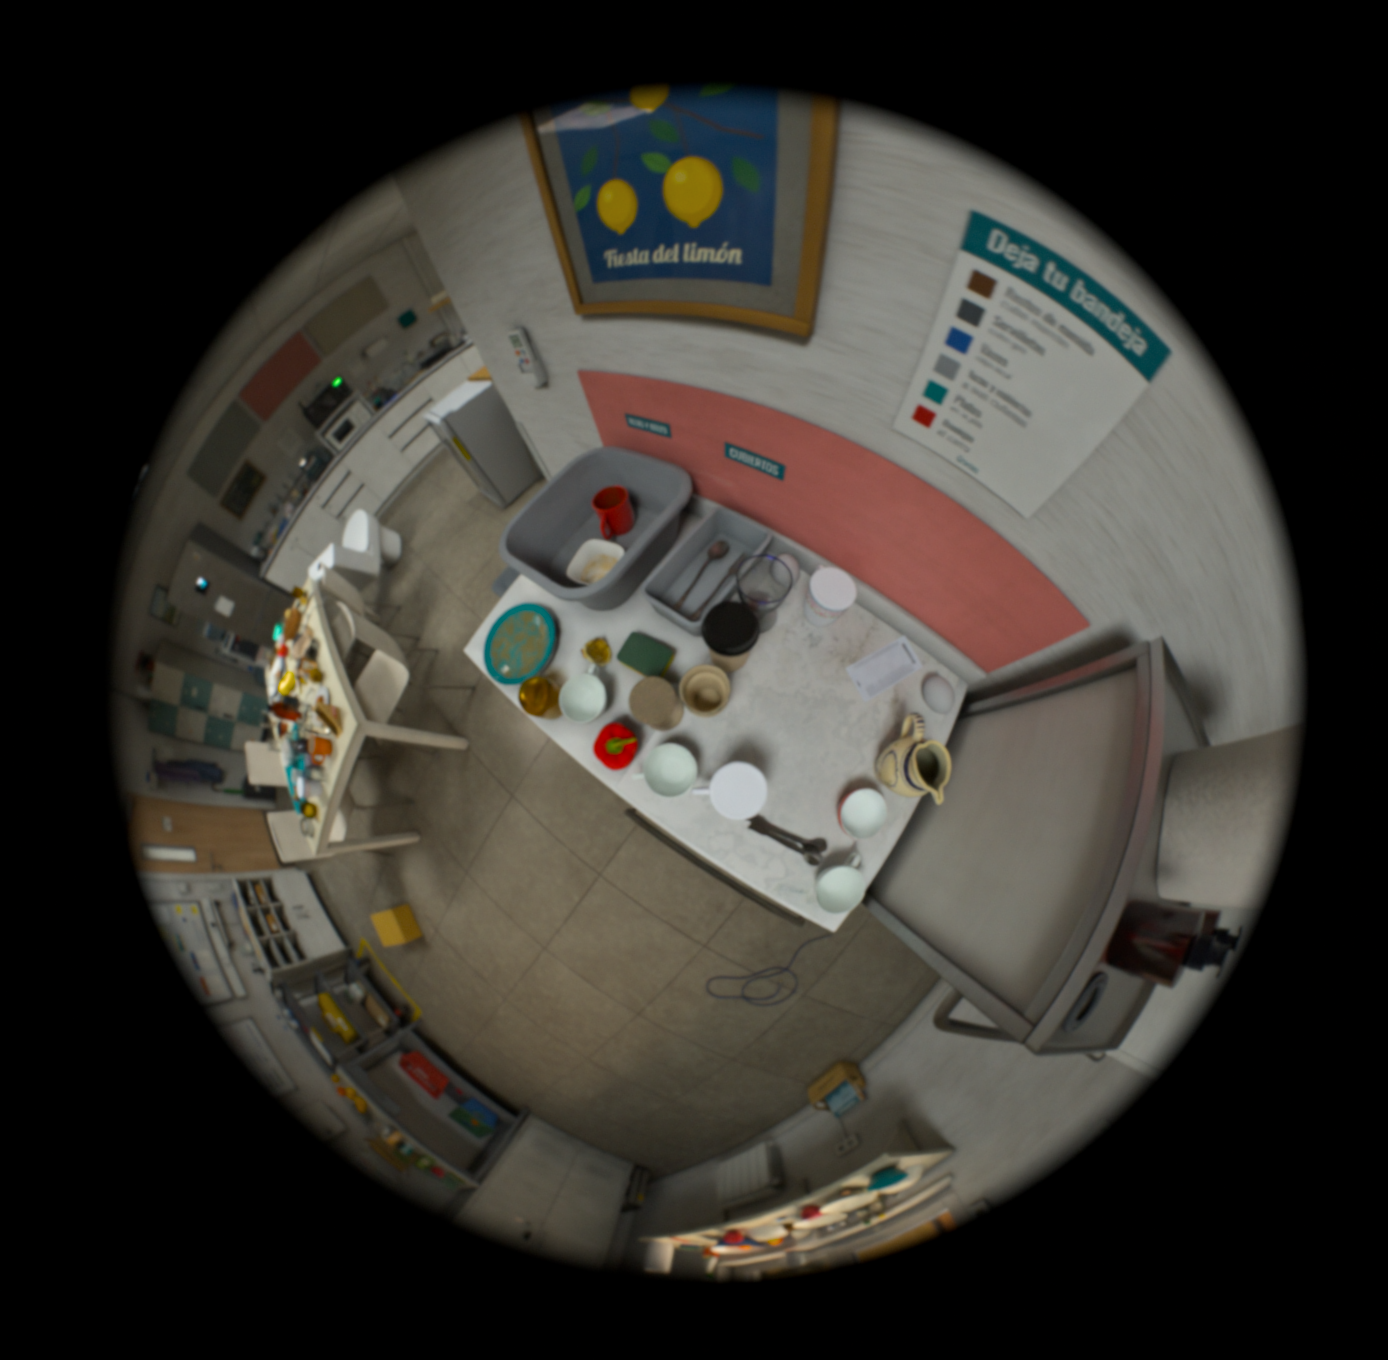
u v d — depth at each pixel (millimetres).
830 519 508
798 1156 493
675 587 670
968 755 507
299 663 787
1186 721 126
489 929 1262
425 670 1659
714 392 394
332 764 776
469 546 1881
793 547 623
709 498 654
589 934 1265
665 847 1371
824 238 112
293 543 1344
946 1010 189
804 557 629
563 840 1391
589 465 631
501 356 466
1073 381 93
